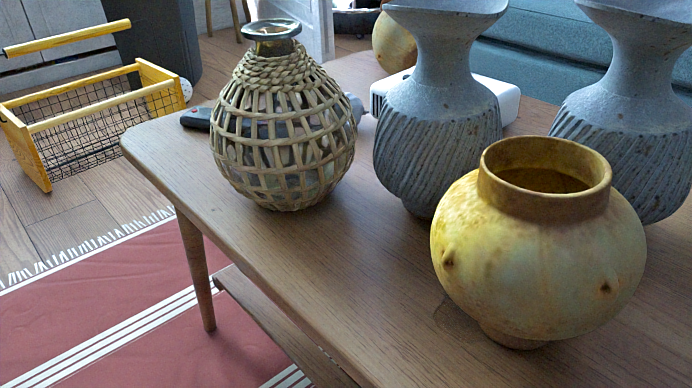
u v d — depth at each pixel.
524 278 0.324
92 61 2.219
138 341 0.980
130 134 0.770
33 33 2.039
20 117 1.866
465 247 0.348
